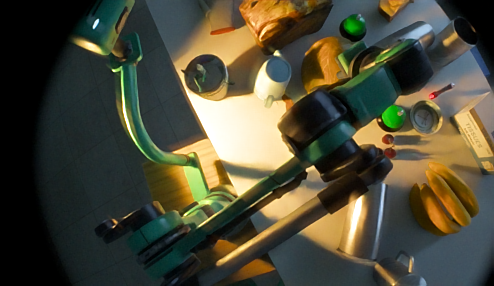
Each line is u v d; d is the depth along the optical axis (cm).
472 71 52.1
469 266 49.9
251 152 54.0
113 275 130.4
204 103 55.1
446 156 51.6
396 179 52.0
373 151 13.2
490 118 44.6
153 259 19.1
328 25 54.5
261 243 15.2
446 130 51.9
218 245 61.7
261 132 54.1
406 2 48.6
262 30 44.0
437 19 53.2
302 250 52.3
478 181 50.8
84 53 139.0
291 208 52.9
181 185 62.9
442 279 50.2
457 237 50.5
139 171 132.4
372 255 43.4
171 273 20.0
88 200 133.4
